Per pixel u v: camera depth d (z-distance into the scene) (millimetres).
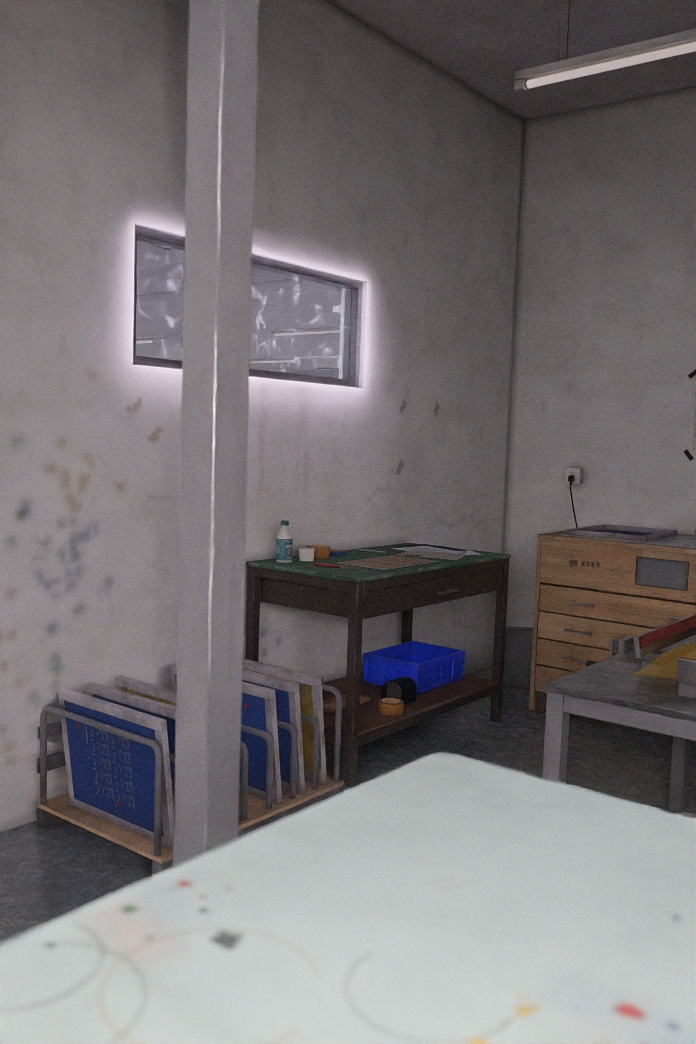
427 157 4636
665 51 3169
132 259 3287
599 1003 330
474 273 5069
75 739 3019
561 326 5280
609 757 4008
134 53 3222
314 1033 308
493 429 5368
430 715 3975
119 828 2934
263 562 3837
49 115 2987
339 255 4168
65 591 3181
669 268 4892
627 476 5086
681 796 2733
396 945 363
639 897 409
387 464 4583
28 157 2941
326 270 4107
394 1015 319
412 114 4509
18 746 3087
